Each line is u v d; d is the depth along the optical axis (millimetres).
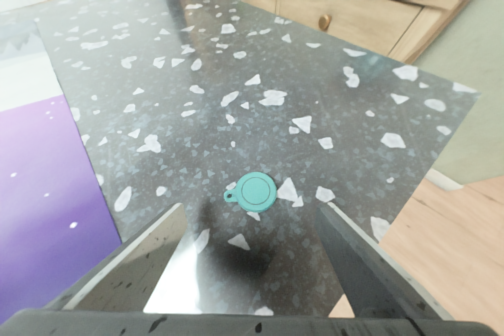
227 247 105
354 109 162
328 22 383
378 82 181
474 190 870
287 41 235
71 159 144
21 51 250
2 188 132
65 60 233
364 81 183
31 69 222
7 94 196
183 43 244
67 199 125
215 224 112
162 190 126
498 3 357
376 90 175
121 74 209
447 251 737
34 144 154
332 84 182
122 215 118
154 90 190
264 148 142
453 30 423
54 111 177
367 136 144
